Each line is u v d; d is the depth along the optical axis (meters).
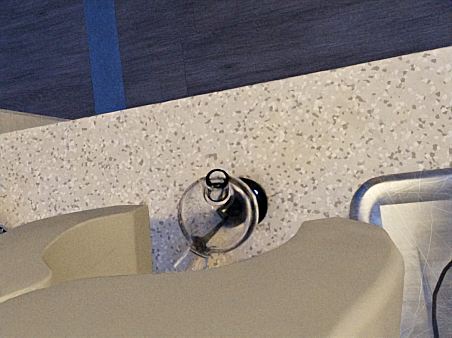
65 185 0.307
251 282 0.069
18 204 0.321
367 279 0.070
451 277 0.369
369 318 0.061
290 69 1.165
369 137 0.241
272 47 1.182
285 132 0.256
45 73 1.432
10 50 1.481
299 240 0.090
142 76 1.313
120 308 0.062
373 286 0.068
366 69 0.241
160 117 0.283
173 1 1.280
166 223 0.281
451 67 0.228
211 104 0.272
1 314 0.061
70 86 1.399
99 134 0.298
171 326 0.057
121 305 0.063
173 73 1.279
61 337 0.055
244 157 0.264
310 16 1.148
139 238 0.135
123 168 0.292
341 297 0.064
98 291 0.067
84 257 0.106
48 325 0.058
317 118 0.250
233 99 0.267
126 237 0.124
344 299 0.063
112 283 0.070
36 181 0.316
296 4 1.161
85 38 1.381
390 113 0.237
